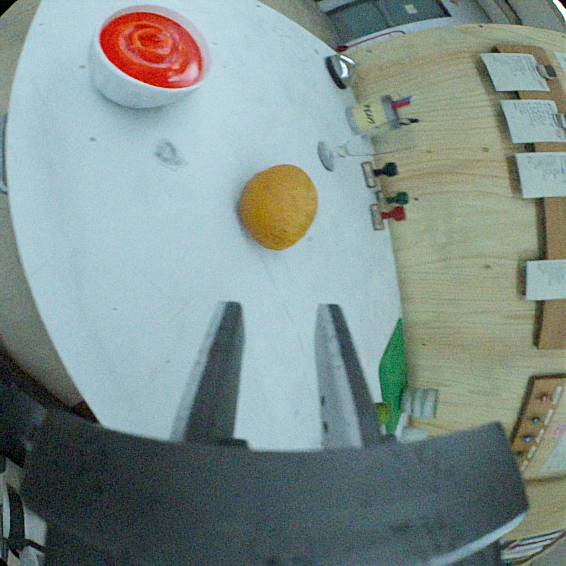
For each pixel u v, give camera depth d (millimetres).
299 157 309
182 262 180
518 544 352
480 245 501
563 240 354
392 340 584
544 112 271
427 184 523
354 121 451
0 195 497
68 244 117
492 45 273
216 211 206
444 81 395
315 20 2611
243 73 231
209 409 53
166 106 164
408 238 599
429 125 463
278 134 276
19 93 67
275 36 281
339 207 390
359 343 428
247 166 235
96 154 126
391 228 614
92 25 90
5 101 382
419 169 519
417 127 480
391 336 584
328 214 359
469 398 641
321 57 399
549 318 423
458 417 683
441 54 363
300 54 334
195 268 189
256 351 236
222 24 201
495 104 352
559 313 402
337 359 69
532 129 312
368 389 61
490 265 502
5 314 537
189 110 181
